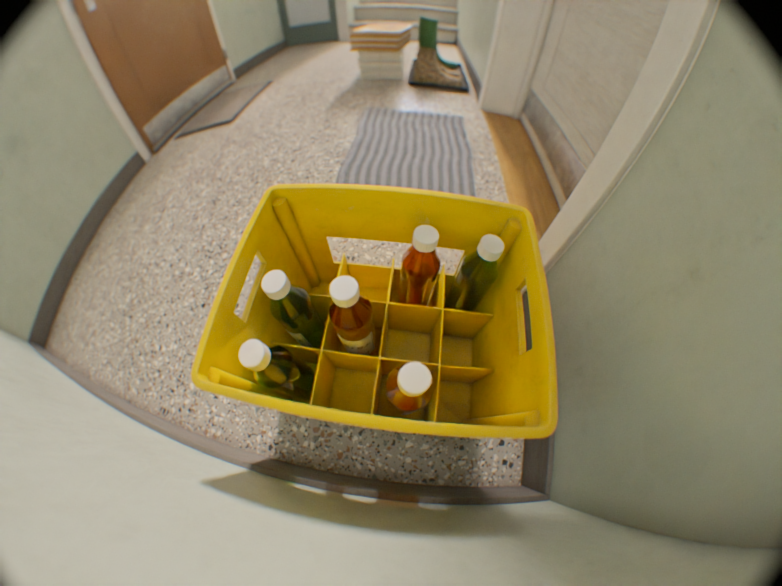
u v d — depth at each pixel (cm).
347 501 29.7
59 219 50.7
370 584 11.7
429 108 91.5
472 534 21.0
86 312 55.5
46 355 40.7
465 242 38.2
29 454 6.6
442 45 155.1
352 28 154.7
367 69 103.9
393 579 12.5
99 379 47.0
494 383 35.8
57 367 38.7
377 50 91.6
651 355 19.4
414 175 70.6
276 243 36.6
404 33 89.1
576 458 28.4
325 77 112.8
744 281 8.2
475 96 100.1
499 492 35.4
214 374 24.1
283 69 128.5
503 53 66.5
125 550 6.5
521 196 68.8
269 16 124.3
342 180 69.4
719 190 9.5
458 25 144.1
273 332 39.4
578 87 46.0
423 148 76.7
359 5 151.5
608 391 25.5
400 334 51.0
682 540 7.8
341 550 16.1
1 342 20.6
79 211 59.9
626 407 21.8
